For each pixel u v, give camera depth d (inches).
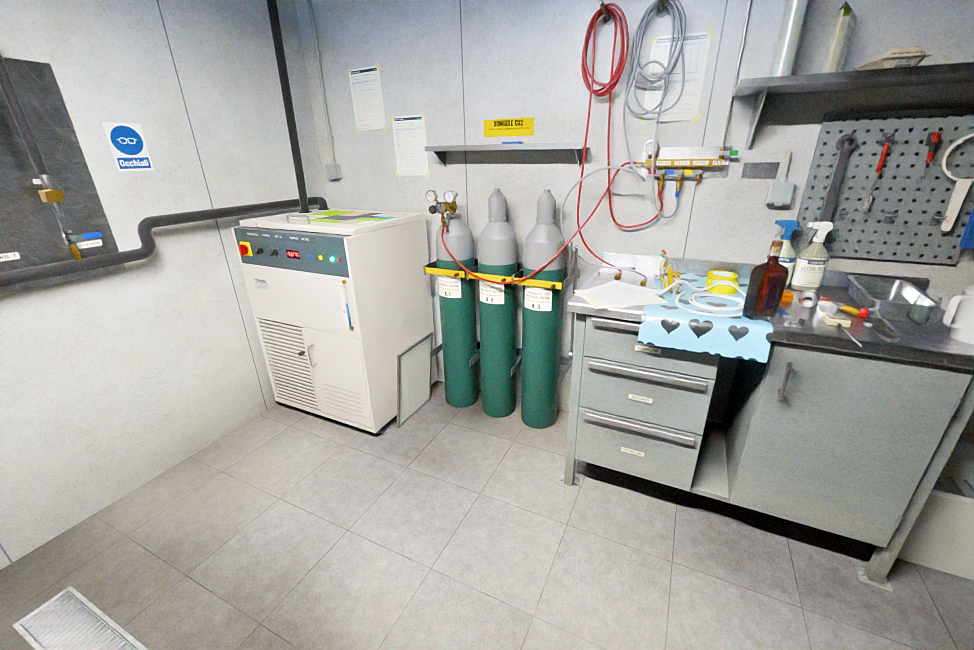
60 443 64.46
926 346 44.65
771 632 51.22
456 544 63.39
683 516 67.64
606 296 61.35
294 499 72.16
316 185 100.18
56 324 61.90
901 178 56.94
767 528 65.28
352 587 57.31
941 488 63.95
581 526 66.12
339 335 79.26
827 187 60.66
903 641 50.08
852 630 51.30
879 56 49.16
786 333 49.00
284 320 84.84
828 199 59.92
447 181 87.60
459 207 88.57
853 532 54.81
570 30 68.18
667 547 62.40
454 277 84.82
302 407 93.38
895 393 47.27
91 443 68.01
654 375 57.84
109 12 61.82
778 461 55.72
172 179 72.59
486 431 89.05
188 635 51.85
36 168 55.33
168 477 77.56
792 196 63.42
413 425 91.39
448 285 85.74
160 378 75.80
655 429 61.03
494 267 79.77
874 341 45.98
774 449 55.38
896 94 54.84
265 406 96.86
